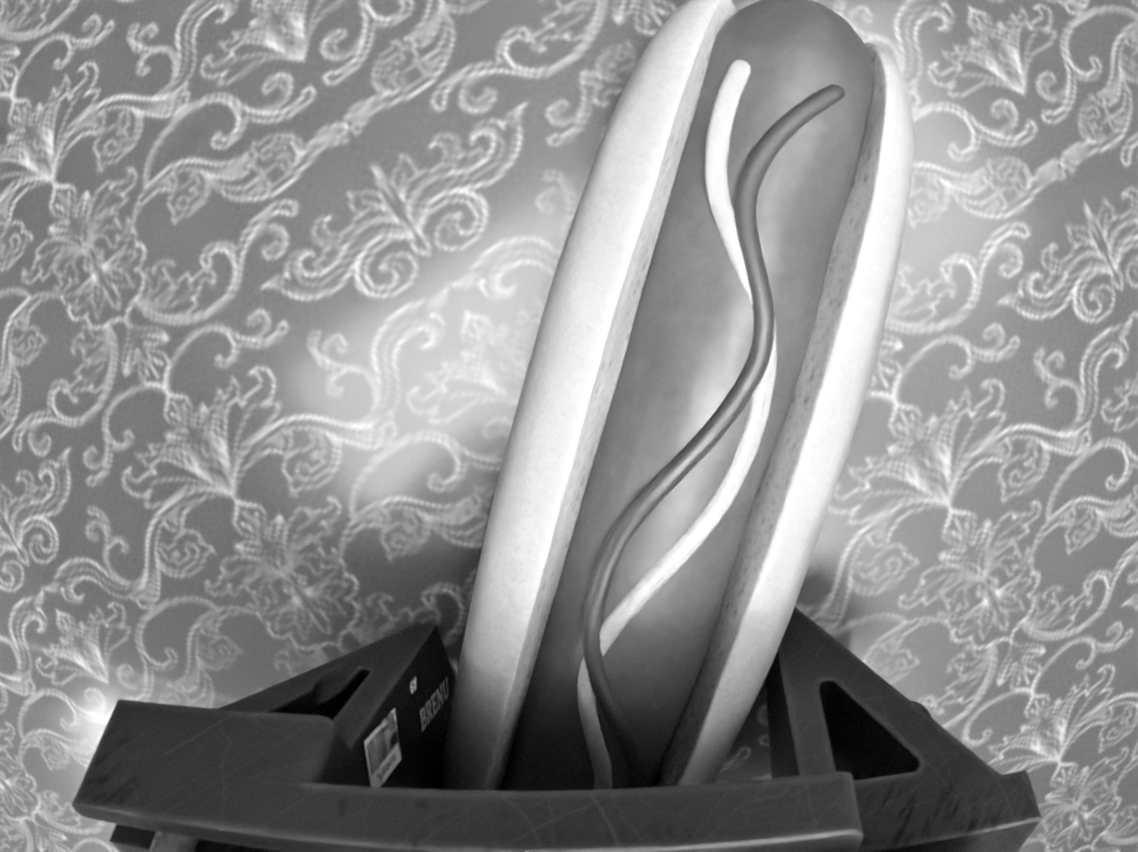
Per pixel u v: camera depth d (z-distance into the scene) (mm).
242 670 142
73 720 145
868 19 122
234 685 142
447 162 127
